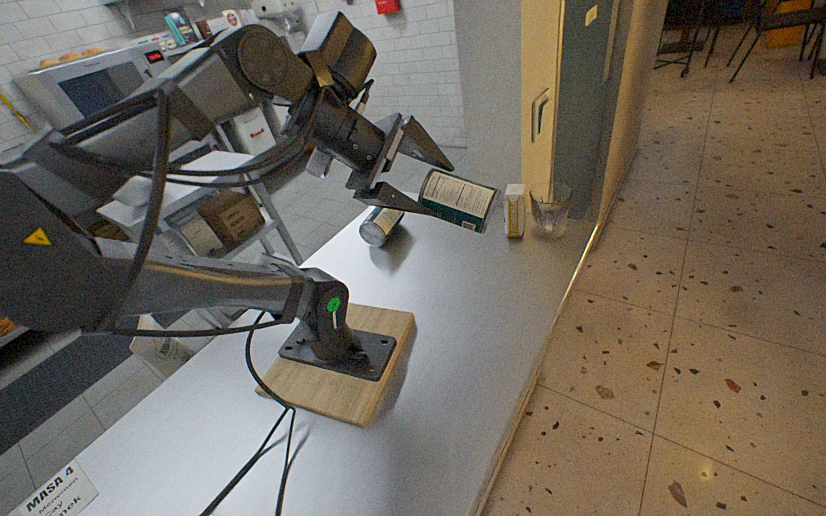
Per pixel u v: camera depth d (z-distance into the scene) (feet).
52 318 0.867
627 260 6.217
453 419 1.480
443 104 10.765
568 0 2.694
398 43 10.331
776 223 6.177
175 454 1.614
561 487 3.874
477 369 1.635
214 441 1.625
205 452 1.592
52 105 7.184
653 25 6.162
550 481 3.937
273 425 1.626
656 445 3.996
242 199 5.819
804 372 4.265
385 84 11.503
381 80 11.493
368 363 1.685
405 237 2.566
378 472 1.380
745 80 10.899
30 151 0.759
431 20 9.378
